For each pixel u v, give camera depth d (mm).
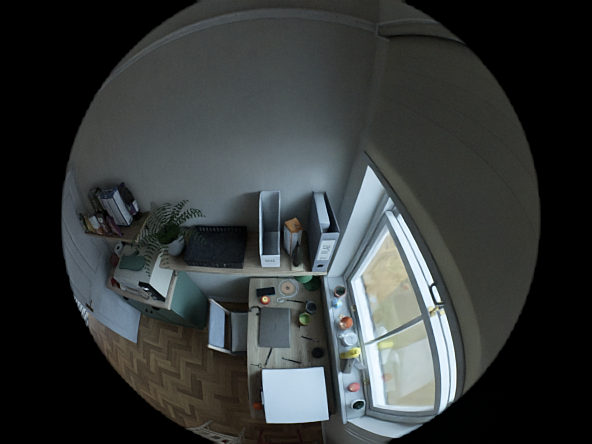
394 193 492
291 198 988
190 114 608
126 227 833
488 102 129
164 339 1450
